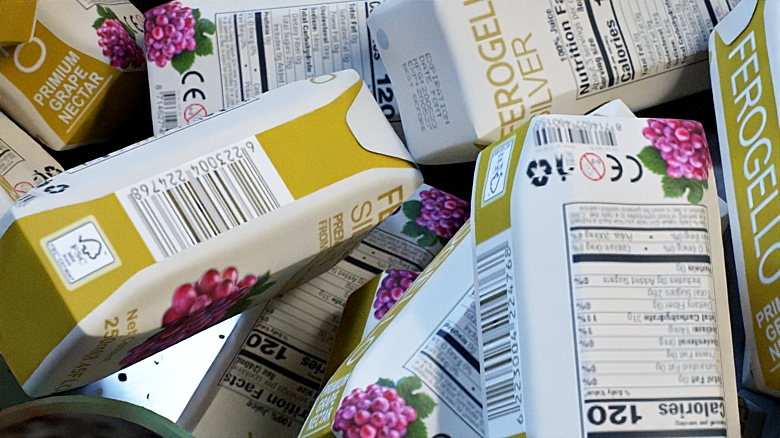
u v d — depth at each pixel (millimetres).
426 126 472
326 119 469
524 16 461
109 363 443
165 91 513
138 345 440
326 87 475
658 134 400
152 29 513
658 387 385
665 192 395
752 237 432
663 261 391
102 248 425
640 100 481
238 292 449
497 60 458
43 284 423
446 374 415
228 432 489
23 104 537
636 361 385
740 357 530
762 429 486
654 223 393
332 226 463
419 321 421
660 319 389
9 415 433
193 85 511
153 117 515
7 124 540
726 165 450
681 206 395
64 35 531
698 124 405
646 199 393
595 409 379
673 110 546
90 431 442
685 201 396
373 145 473
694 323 391
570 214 387
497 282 399
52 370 434
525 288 388
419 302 424
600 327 383
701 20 485
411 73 472
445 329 418
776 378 418
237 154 452
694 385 388
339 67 510
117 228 428
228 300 451
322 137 466
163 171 440
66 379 441
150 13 513
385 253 507
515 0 461
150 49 514
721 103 460
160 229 433
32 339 434
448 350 416
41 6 532
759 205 433
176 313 435
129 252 427
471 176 561
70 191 428
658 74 479
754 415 485
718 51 469
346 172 465
